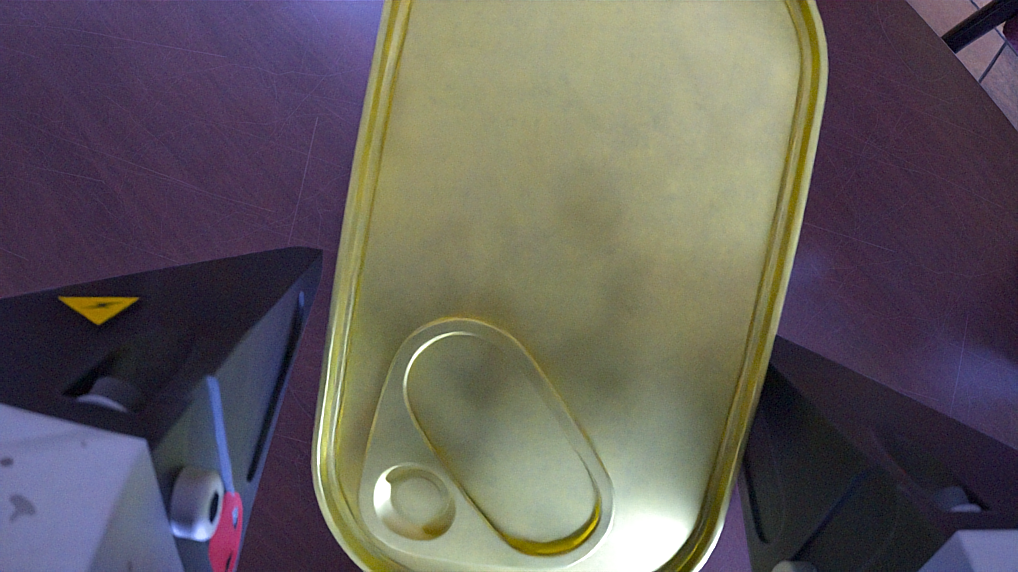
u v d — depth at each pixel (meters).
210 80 0.355
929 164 0.371
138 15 0.353
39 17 0.350
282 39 0.357
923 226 0.370
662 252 0.090
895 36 0.371
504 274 0.091
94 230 0.351
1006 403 0.371
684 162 0.088
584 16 0.086
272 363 0.084
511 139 0.089
